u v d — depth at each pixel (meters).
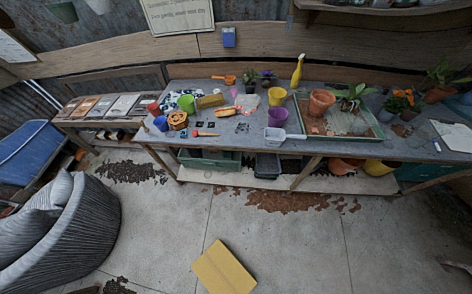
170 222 1.417
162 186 1.645
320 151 0.771
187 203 1.518
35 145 1.354
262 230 1.324
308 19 0.814
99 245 1.101
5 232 0.634
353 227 1.250
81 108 1.396
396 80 0.990
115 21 1.010
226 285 0.959
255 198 1.499
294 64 1.065
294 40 0.948
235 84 1.181
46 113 1.804
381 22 0.748
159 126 0.872
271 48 1.019
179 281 1.128
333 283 1.026
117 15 0.984
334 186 1.300
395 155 0.713
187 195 1.567
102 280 1.125
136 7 0.934
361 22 0.773
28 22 1.049
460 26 0.717
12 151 1.389
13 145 1.395
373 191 1.230
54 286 0.891
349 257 1.117
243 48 1.046
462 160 0.656
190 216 1.441
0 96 1.387
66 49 1.121
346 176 1.342
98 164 1.887
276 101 0.915
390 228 1.192
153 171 1.763
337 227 1.269
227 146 0.845
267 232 1.310
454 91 0.836
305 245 1.218
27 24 1.054
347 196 1.420
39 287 0.778
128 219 1.449
